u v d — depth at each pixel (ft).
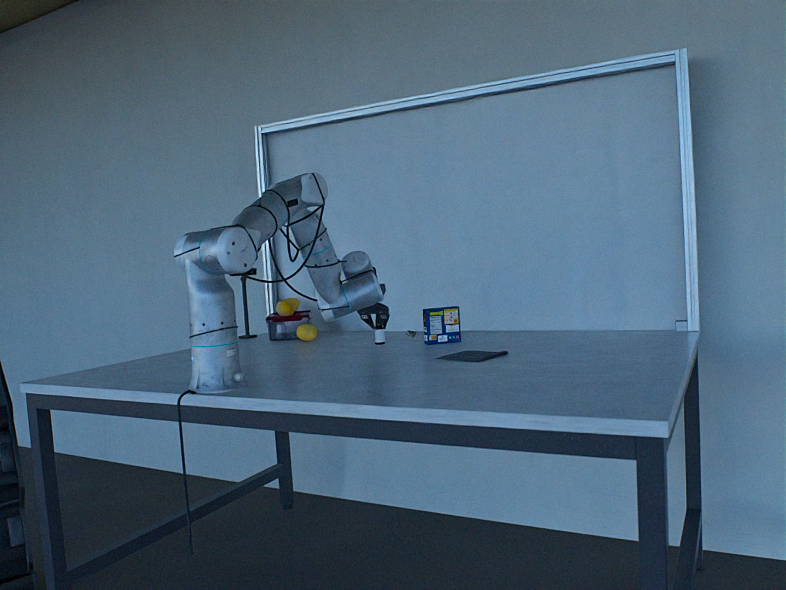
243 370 6.693
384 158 9.363
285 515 10.143
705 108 7.698
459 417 4.426
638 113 7.748
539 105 8.296
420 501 9.998
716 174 7.696
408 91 9.586
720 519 7.943
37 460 6.710
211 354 5.597
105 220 13.067
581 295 8.253
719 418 7.874
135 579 8.232
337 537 9.215
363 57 9.910
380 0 9.697
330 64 10.205
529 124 8.381
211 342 5.593
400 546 8.804
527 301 8.568
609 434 4.005
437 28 9.289
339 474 10.703
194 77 11.617
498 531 9.083
